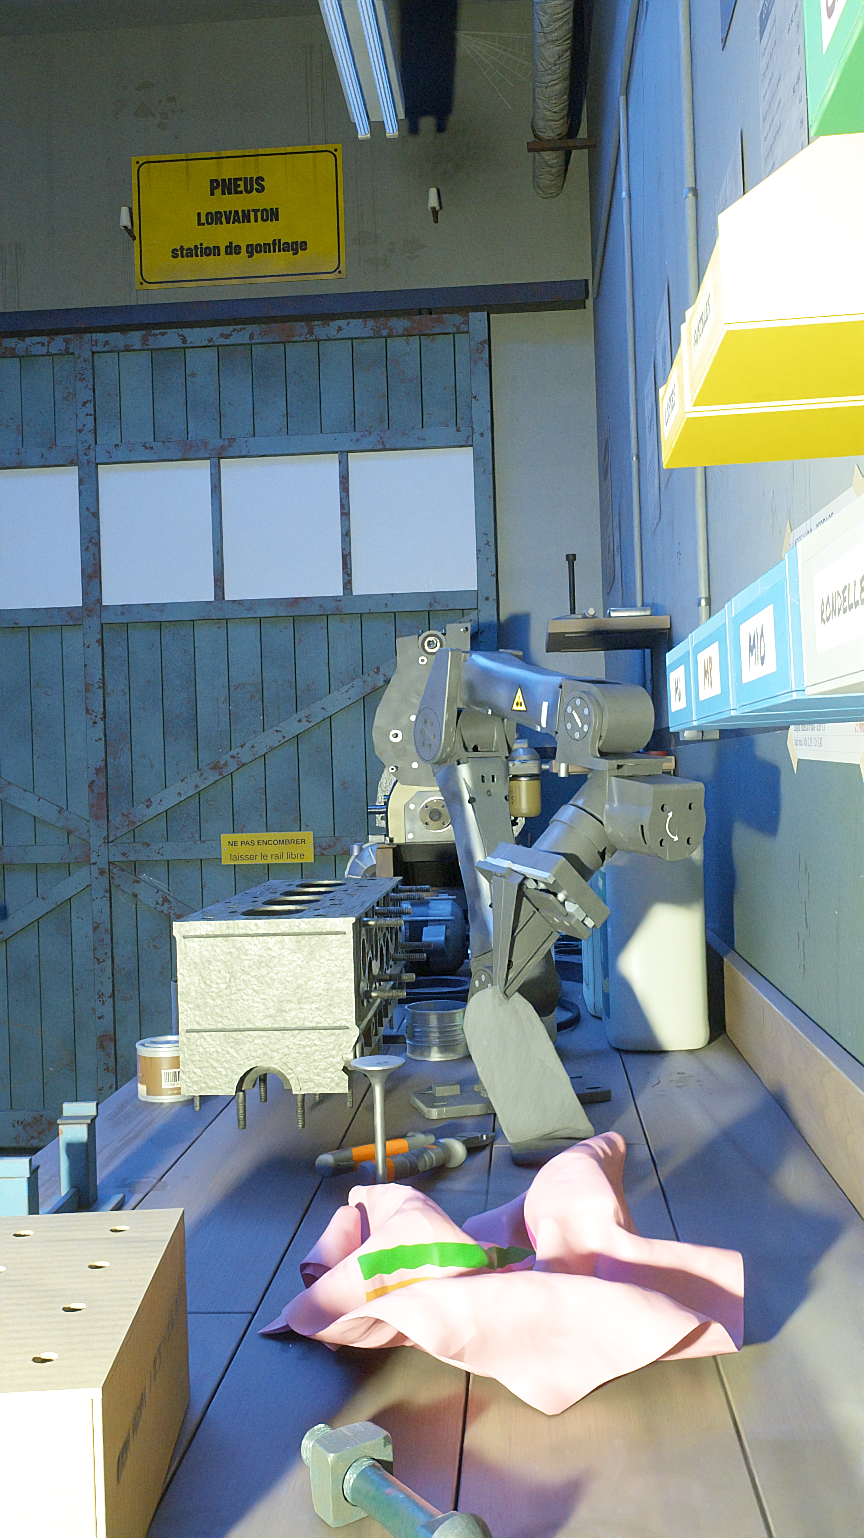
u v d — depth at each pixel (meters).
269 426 4.257
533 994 1.254
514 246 4.292
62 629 4.302
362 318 4.274
